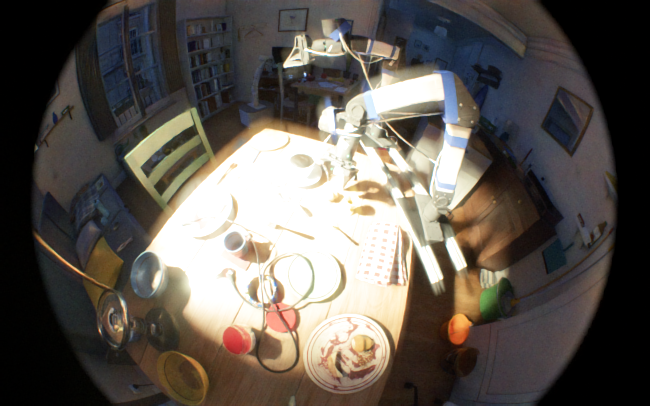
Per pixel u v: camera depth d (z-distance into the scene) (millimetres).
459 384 494
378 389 233
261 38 1947
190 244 409
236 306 335
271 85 2491
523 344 270
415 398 486
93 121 559
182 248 396
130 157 358
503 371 269
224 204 501
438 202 435
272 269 411
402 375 682
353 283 412
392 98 323
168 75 1371
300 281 394
